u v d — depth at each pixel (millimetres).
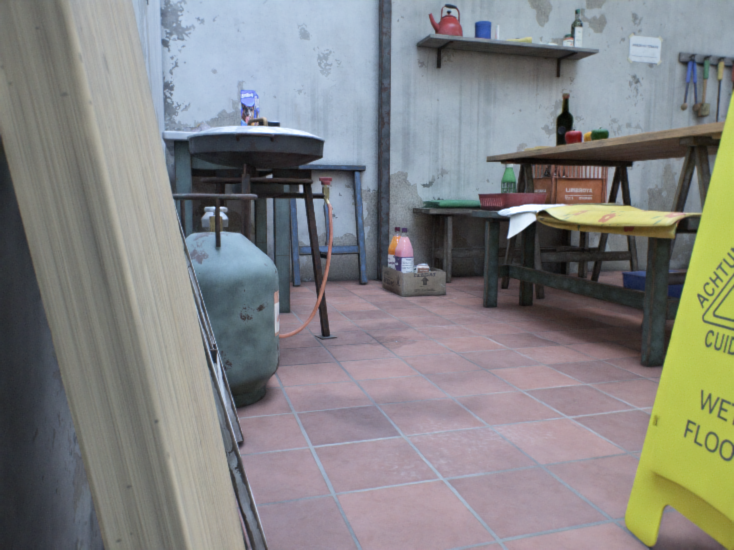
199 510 217
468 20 3691
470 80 3742
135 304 156
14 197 465
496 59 3776
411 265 3161
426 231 3777
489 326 2333
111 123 184
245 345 1359
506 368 1747
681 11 4135
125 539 162
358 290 3251
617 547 844
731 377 741
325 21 3440
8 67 141
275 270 1449
